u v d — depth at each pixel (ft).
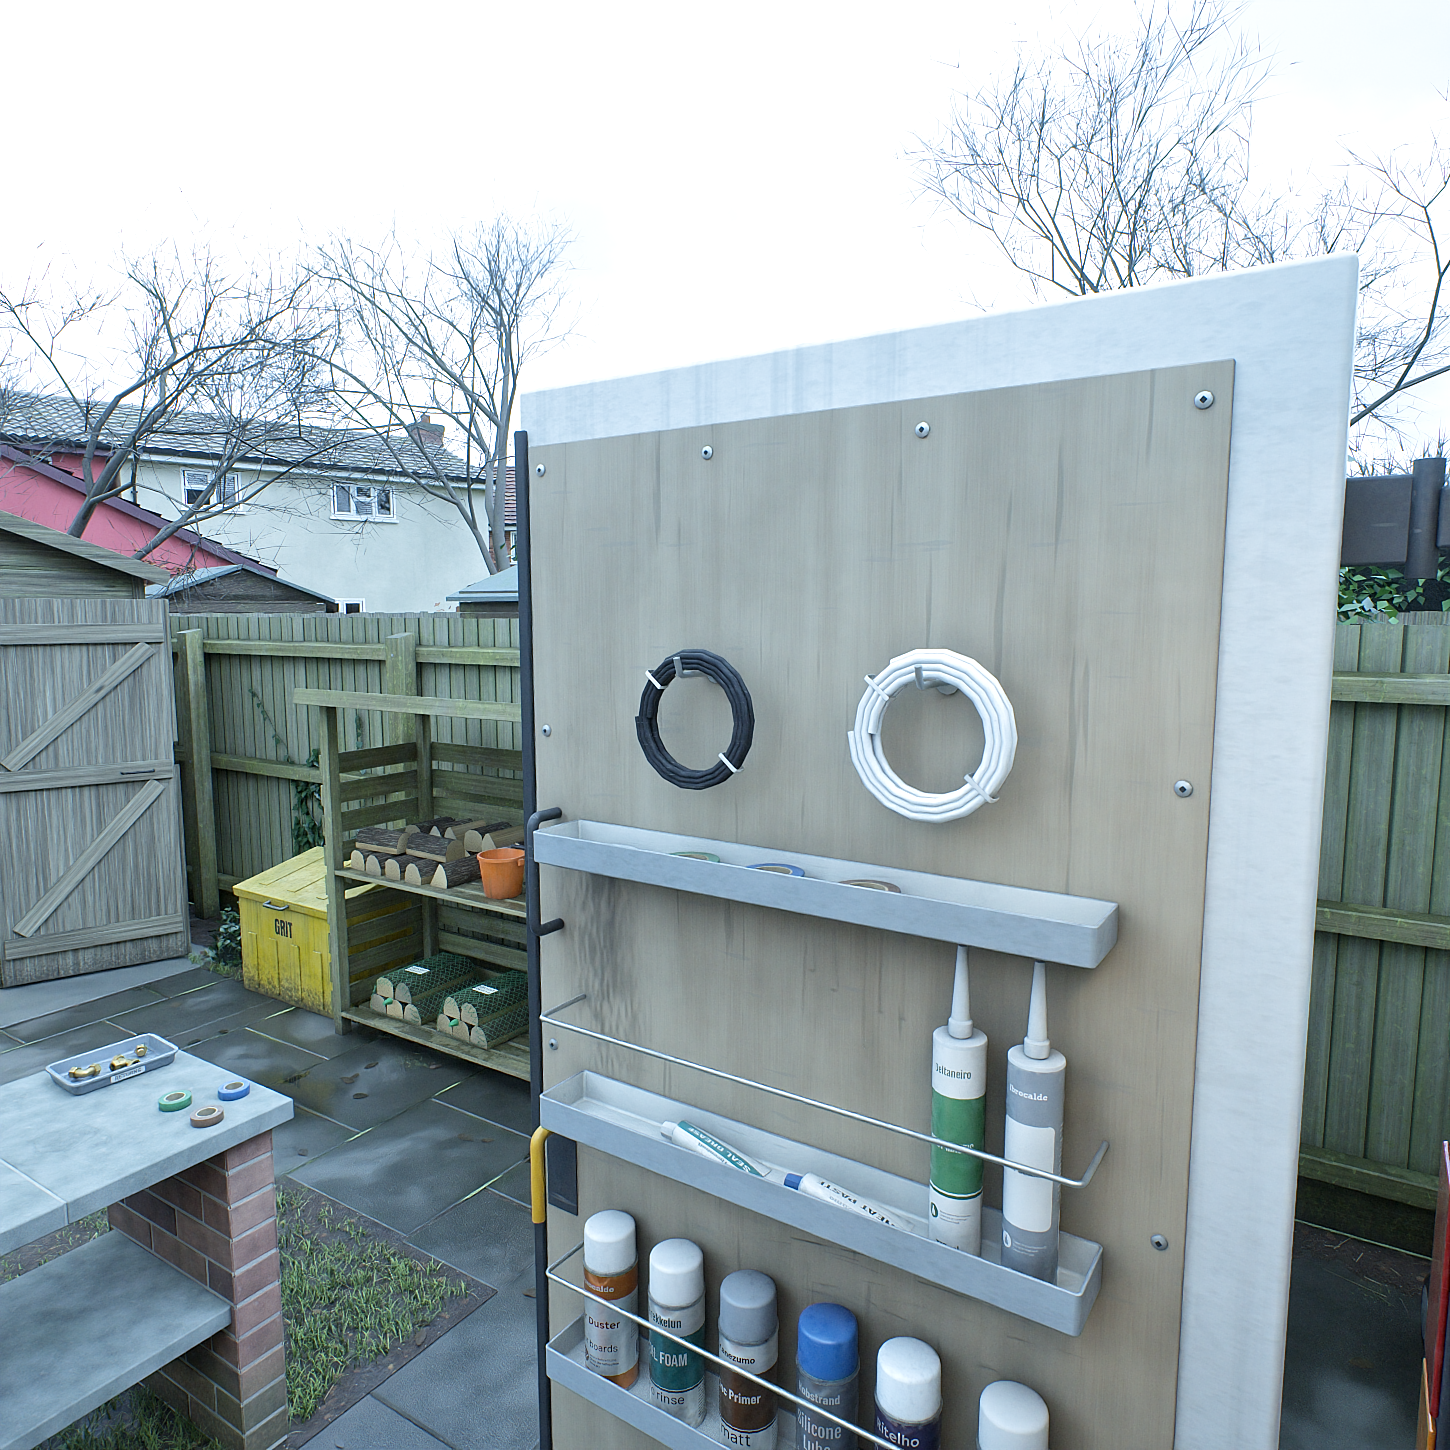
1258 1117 2.690
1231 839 2.660
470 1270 9.177
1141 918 2.781
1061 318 2.771
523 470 3.922
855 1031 3.328
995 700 2.787
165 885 17.047
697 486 3.467
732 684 3.277
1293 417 2.488
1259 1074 2.679
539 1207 4.047
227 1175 6.800
